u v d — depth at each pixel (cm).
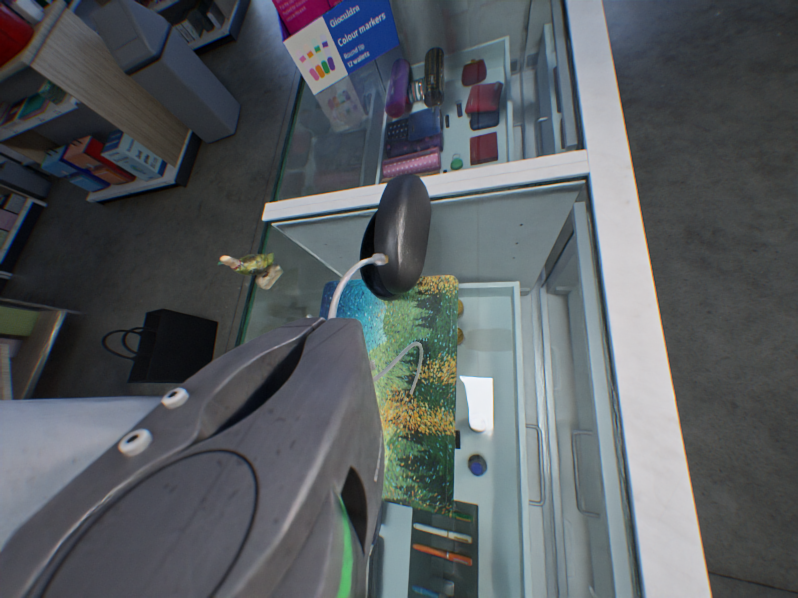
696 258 107.3
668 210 115.1
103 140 238.0
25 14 160.1
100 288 234.7
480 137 89.0
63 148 228.8
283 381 11.7
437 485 29.2
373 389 12.3
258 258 41.2
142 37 173.3
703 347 99.0
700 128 120.3
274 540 5.2
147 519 5.7
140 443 7.0
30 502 81.1
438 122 88.7
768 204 105.0
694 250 108.3
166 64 185.1
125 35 174.2
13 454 83.3
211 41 290.8
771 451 86.7
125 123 197.3
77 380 208.6
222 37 286.5
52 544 5.4
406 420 32.1
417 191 31.0
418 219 30.9
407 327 35.4
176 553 5.1
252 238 191.9
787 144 108.5
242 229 198.1
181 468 6.6
